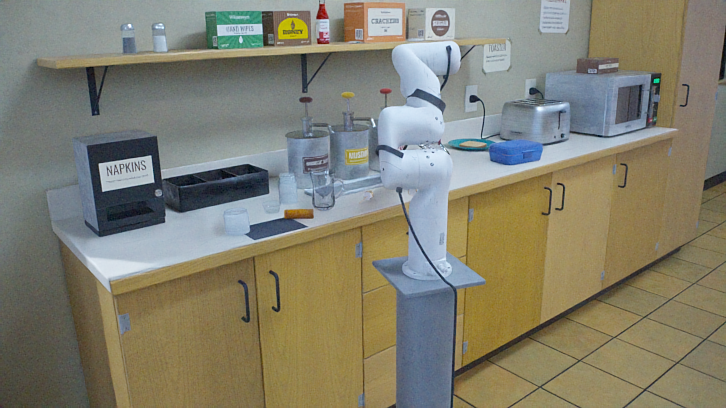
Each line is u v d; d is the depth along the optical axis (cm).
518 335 266.7
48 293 188.7
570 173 265.4
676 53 316.4
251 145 225.1
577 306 313.9
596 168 279.5
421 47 150.0
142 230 174.3
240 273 165.9
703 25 324.2
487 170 238.2
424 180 141.2
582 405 235.5
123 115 192.3
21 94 171.8
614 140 294.2
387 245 200.7
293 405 189.1
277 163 231.9
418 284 144.7
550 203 253.0
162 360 156.0
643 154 308.4
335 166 226.4
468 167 243.4
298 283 179.8
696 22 317.6
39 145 177.9
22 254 181.3
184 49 198.0
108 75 186.5
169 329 155.4
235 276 165.0
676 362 263.5
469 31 287.8
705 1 319.8
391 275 150.0
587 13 349.6
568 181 265.8
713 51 340.3
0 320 180.9
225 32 191.7
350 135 220.9
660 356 268.4
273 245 166.9
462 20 283.1
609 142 289.5
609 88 291.2
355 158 223.8
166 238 167.6
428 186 142.6
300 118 213.5
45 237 184.6
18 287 182.5
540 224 258.5
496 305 250.2
